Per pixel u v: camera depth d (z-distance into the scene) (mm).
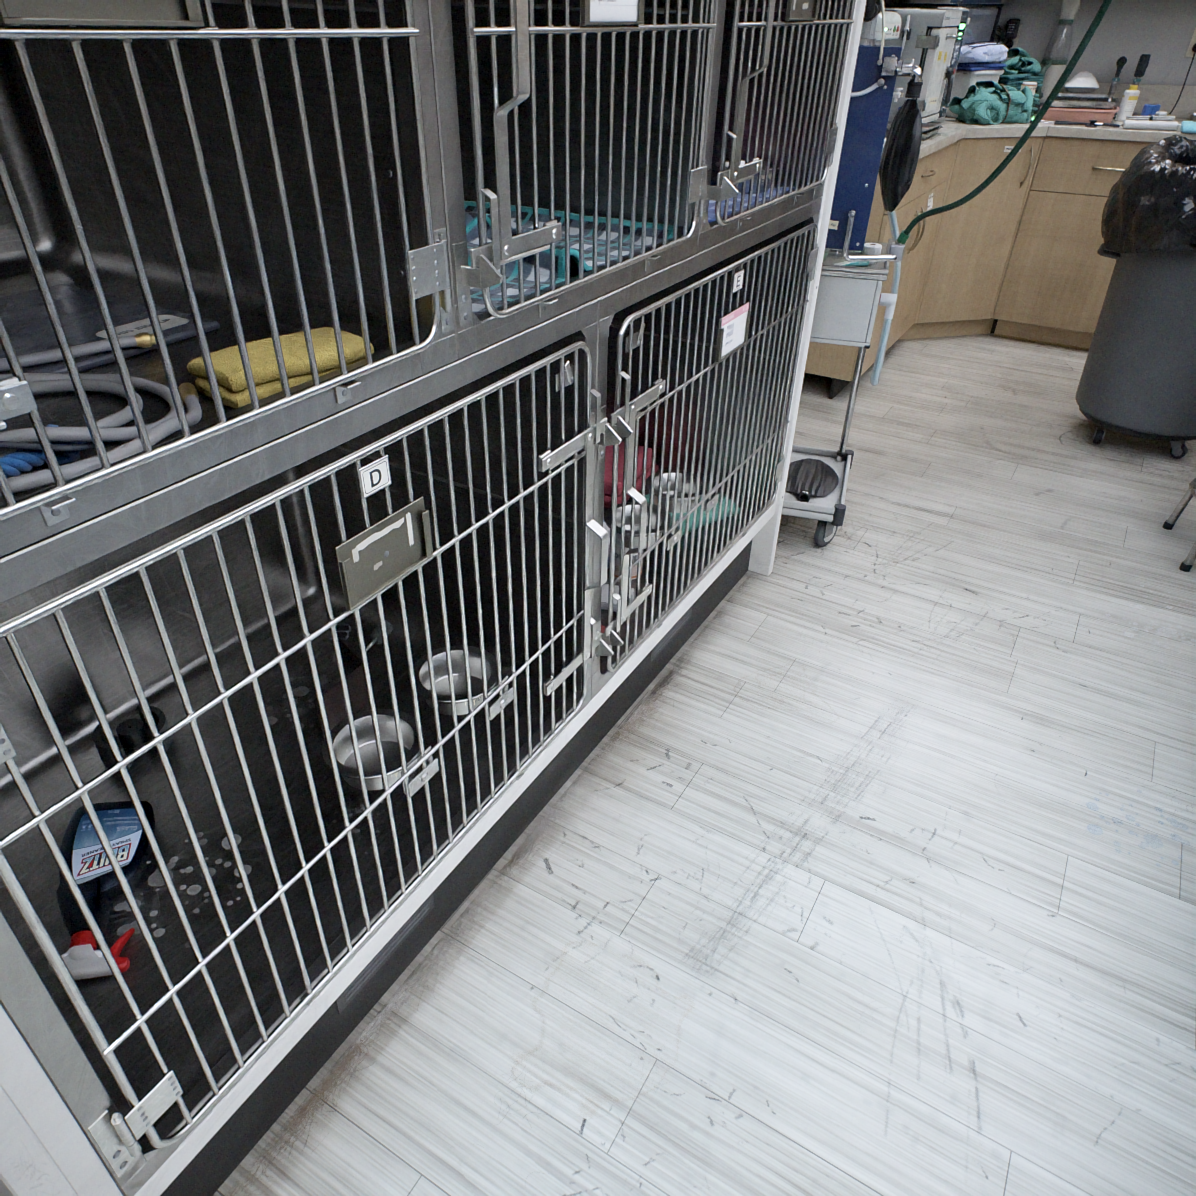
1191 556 2531
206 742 1527
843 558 2575
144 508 714
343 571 909
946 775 1850
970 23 4002
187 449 732
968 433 3360
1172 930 1555
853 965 1478
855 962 1483
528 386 1349
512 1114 1271
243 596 1748
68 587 1427
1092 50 4123
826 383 3783
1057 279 4087
